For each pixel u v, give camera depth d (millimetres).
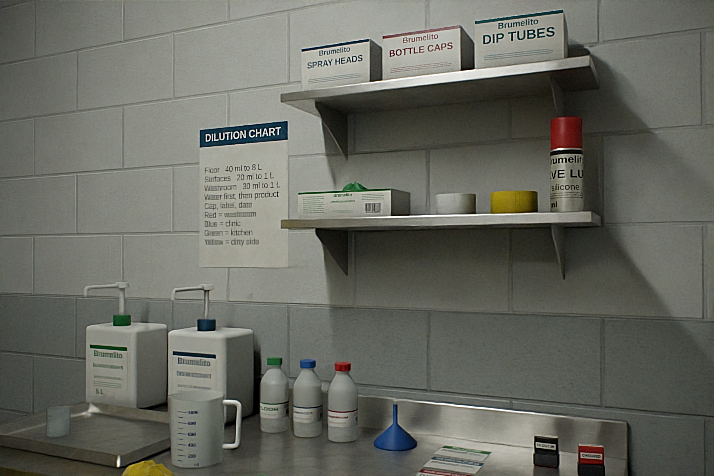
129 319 1843
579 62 1248
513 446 1469
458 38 1388
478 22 1361
